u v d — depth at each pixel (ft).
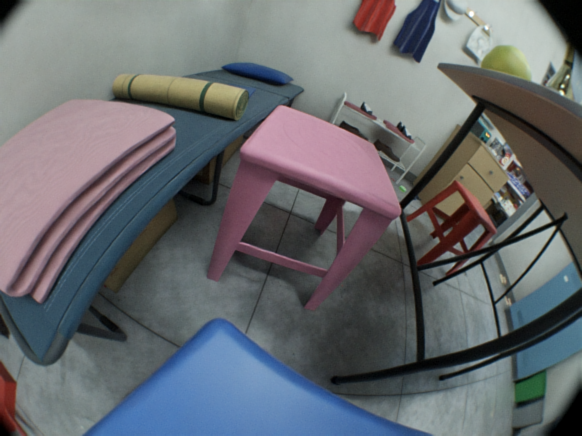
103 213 0.748
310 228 2.526
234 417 0.240
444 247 2.245
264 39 3.374
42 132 0.532
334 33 2.907
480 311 2.529
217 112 1.606
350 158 1.052
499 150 2.986
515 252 3.721
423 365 0.692
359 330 1.800
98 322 1.076
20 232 0.271
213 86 1.460
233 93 1.473
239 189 0.983
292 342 1.571
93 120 0.728
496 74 0.332
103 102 0.904
